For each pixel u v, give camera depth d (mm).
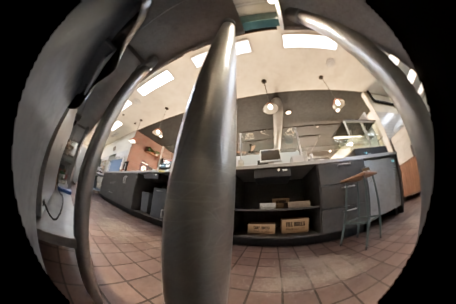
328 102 2496
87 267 96
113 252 448
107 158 5094
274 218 1697
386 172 670
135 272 361
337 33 63
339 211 847
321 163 1111
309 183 1380
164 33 289
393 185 546
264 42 1552
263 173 1321
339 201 884
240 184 1852
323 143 4487
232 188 66
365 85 1462
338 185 946
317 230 955
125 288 210
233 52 124
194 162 59
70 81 59
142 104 3134
